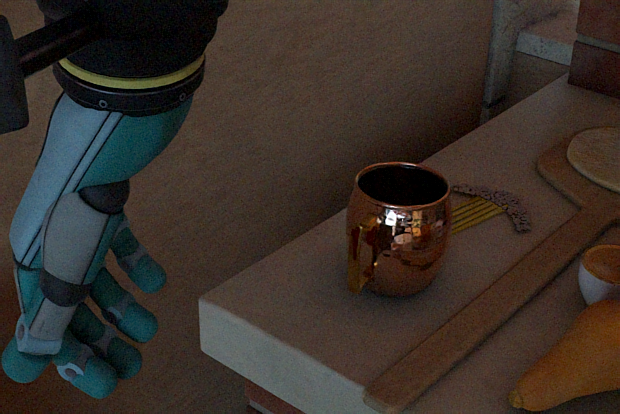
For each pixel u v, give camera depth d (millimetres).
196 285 938
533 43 1325
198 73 324
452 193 900
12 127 227
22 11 647
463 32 1220
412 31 1110
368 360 663
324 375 656
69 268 345
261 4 864
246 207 961
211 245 935
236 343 716
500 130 1044
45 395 809
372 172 743
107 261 817
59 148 325
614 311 611
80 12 279
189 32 296
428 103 1209
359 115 1078
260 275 760
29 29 658
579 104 1128
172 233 878
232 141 903
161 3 282
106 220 340
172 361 950
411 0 1082
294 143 991
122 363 428
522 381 606
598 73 1155
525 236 828
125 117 316
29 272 373
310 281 754
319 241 811
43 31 258
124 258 439
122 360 429
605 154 953
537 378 601
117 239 435
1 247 709
